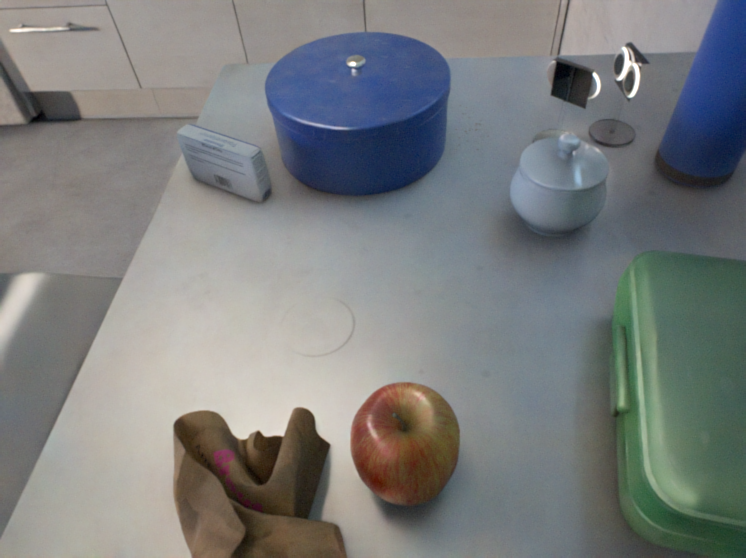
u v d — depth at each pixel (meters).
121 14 1.749
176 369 0.469
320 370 0.459
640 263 0.419
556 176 0.490
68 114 2.123
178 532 0.381
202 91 2.010
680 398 0.343
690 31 0.896
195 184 0.631
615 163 0.609
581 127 0.655
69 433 0.436
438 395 0.370
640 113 0.666
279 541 0.329
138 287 0.533
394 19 1.705
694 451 0.321
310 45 0.645
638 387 0.357
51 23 1.787
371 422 0.356
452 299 0.499
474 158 0.630
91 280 0.913
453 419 0.363
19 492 0.703
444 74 0.585
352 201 0.595
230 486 0.360
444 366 0.454
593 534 0.364
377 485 0.354
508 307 0.490
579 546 0.360
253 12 1.717
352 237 0.559
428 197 0.591
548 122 0.666
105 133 2.052
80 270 1.596
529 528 0.369
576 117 0.669
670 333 0.374
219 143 0.574
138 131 2.047
